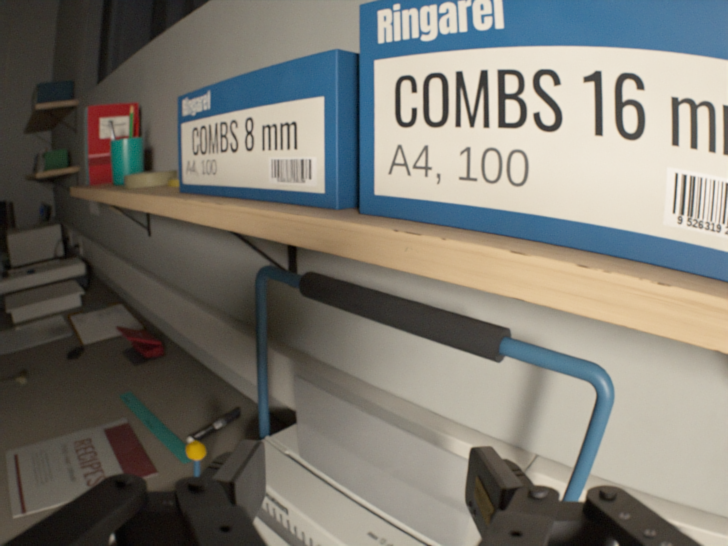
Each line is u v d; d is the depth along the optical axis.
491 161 0.251
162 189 0.646
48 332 1.201
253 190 0.434
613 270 0.184
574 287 0.197
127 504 0.081
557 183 0.225
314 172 0.365
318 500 0.484
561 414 0.435
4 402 0.792
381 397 0.607
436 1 0.246
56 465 0.629
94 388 0.916
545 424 0.451
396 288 0.575
